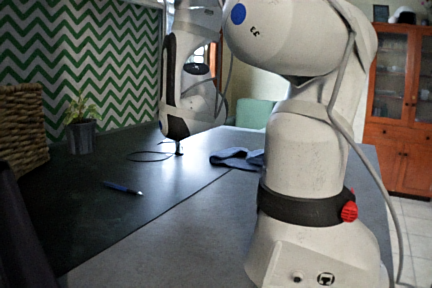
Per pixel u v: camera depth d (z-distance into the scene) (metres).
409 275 1.365
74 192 0.618
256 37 0.234
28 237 0.270
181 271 0.380
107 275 0.358
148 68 1.538
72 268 0.360
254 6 0.224
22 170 0.679
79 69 1.139
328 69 0.296
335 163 0.302
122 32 1.321
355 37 0.270
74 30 1.076
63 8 1.004
